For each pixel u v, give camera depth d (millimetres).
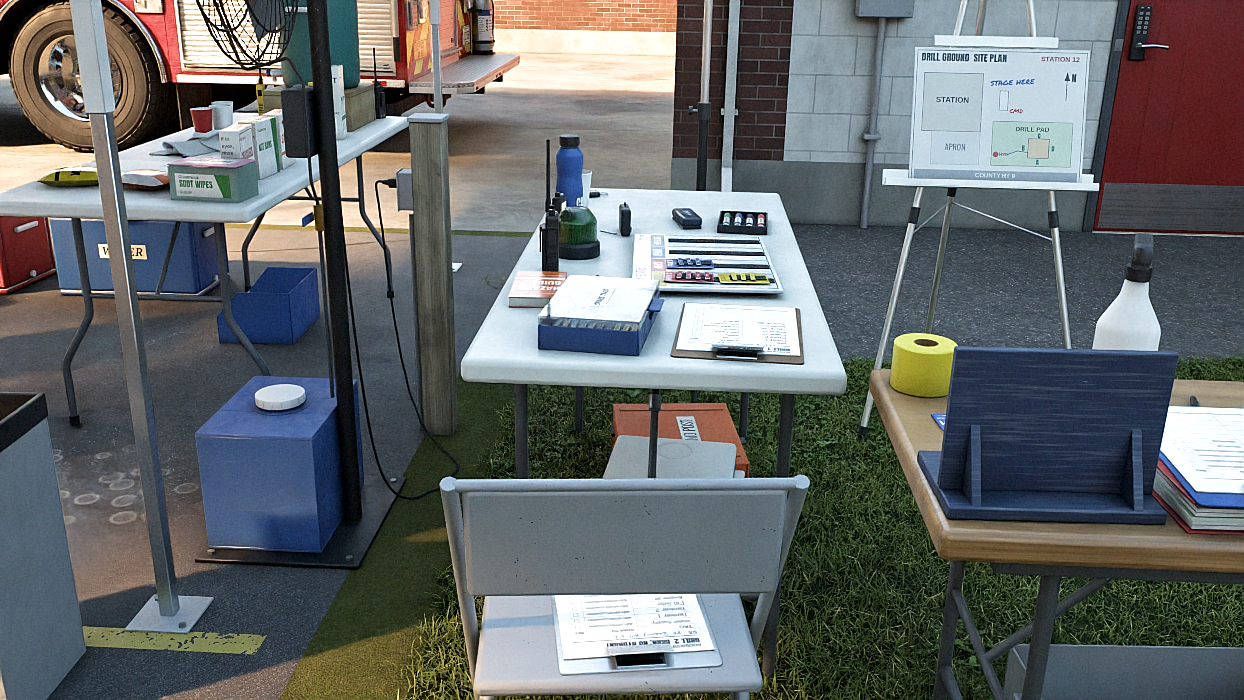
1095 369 1357
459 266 5209
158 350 4070
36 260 4846
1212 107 5845
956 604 1891
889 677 2280
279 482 2637
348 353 2711
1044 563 1358
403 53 7490
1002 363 1357
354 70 4304
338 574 2628
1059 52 3263
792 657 2340
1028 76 3274
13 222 4682
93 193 3116
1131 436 1383
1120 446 1390
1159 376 1358
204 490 2656
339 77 4004
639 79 13282
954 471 1407
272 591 2554
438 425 3383
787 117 6001
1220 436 1510
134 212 2983
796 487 1353
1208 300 4895
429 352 3305
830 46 5865
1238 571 1346
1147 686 1966
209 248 4742
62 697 2181
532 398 3681
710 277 2299
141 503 2948
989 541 1350
